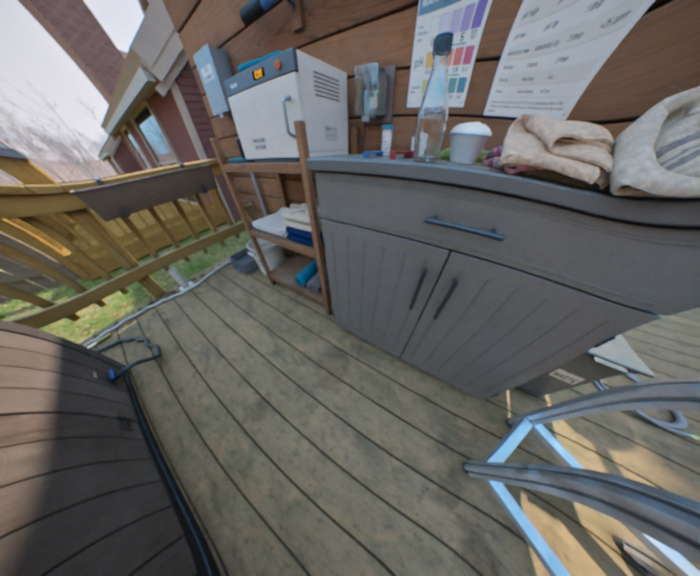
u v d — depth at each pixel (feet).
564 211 0.796
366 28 1.533
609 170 0.618
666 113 0.580
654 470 1.692
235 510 1.593
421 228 1.340
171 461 1.868
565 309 1.063
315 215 2.233
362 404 2.495
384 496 1.725
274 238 3.142
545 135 0.716
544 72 1.153
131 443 1.640
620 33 0.967
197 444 2.043
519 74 1.229
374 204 1.431
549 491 0.931
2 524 0.894
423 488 1.759
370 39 1.581
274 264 4.614
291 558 1.349
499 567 1.274
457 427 2.217
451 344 1.951
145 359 2.537
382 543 1.427
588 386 2.421
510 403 2.383
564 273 0.956
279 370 2.893
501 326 1.450
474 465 1.694
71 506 1.031
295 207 2.779
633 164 0.558
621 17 0.949
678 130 0.580
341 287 2.472
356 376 2.812
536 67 1.159
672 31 0.928
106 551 0.985
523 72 1.210
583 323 1.033
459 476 1.812
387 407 2.457
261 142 2.062
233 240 9.348
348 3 1.466
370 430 2.244
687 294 0.690
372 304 2.318
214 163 4.117
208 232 10.968
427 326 1.992
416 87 1.682
